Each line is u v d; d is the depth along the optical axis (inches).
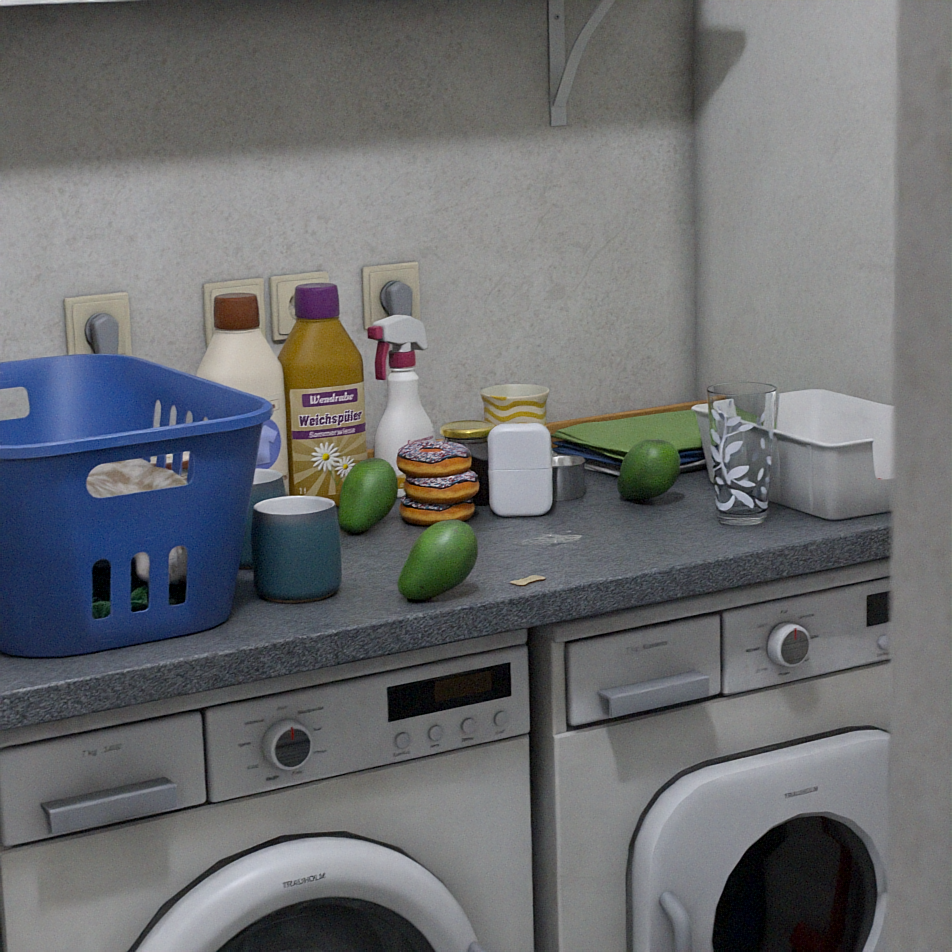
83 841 91.18
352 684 95.94
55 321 111.14
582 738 101.51
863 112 115.49
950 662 29.09
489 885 101.34
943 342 28.41
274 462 110.06
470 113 120.53
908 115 28.40
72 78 109.48
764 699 106.30
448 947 98.66
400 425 113.63
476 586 98.18
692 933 104.39
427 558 95.25
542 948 104.27
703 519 108.31
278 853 94.54
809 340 121.57
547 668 100.61
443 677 98.03
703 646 103.79
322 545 96.05
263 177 115.28
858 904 111.21
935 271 28.36
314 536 95.80
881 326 116.51
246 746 93.92
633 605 99.74
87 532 88.41
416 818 98.83
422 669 97.53
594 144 124.66
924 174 28.29
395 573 100.56
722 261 127.11
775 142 121.77
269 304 116.65
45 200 109.85
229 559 92.64
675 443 116.94
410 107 118.72
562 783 101.38
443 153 120.14
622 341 127.78
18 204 109.22
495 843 101.11
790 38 119.57
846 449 106.07
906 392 29.12
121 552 89.47
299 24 114.83
